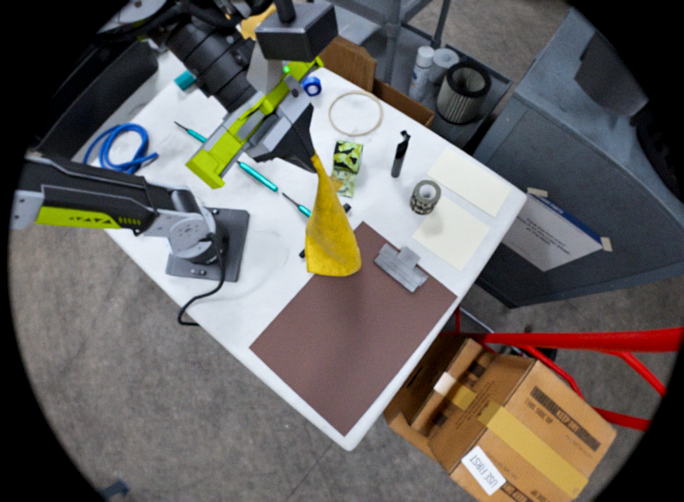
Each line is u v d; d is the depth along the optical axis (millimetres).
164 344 1244
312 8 181
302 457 1137
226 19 199
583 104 468
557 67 488
